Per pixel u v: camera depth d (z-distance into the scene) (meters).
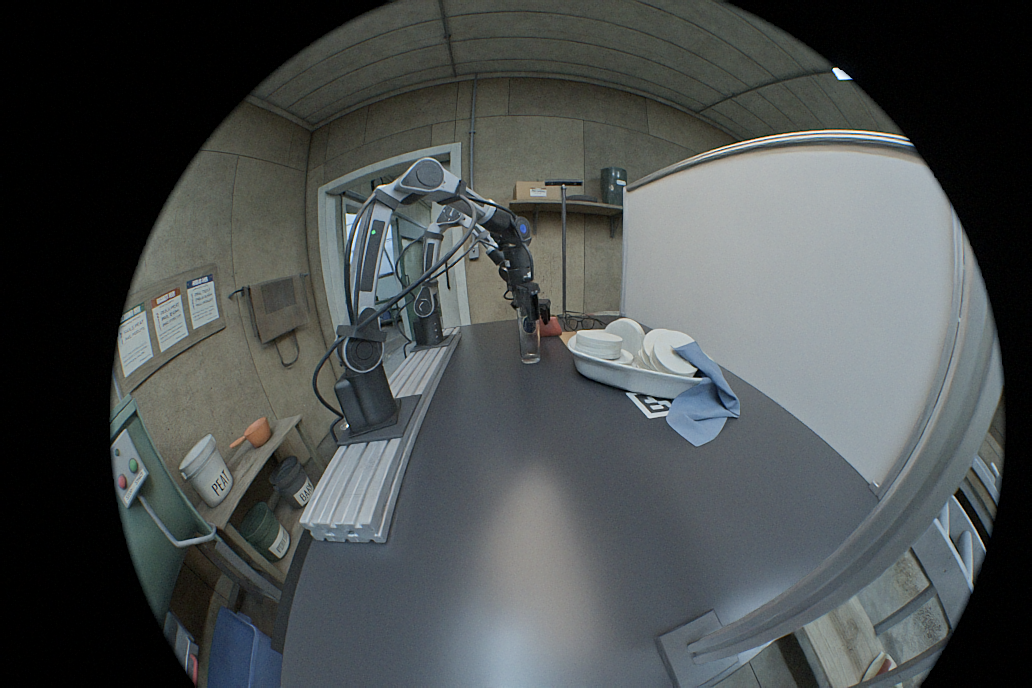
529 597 0.193
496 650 0.149
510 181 1.354
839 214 0.164
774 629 0.064
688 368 0.426
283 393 1.121
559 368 0.621
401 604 0.170
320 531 0.195
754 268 0.455
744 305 0.529
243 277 0.544
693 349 0.438
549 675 0.132
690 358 0.418
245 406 0.741
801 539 0.199
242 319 0.635
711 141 1.169
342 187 0.971
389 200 0.214
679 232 0.684
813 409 0.379
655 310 0.967
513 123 1.035
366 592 0.171
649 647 0.147
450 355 0.721
